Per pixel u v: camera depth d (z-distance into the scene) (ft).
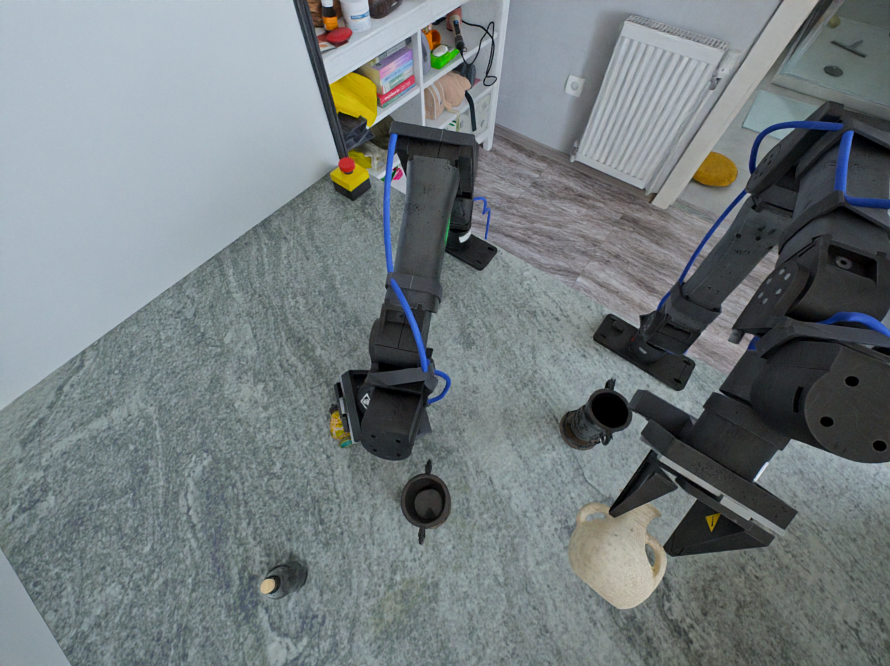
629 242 5.856
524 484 1.981
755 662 1.627
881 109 7.386
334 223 2.909
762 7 3.970
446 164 1.303
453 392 2.232
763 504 0.921
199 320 2.475
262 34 2.205
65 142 1.776
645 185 5.865
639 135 5.355
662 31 4.394
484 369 2.306
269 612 1.711
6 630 1.546
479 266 2.660
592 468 2.021
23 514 1.907
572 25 5.165
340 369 2.304
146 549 1.832
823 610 1.718
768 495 0.919
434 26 5.313
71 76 1.674
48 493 1.955
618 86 5.064
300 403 2.197
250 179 2.651
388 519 1.898
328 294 2.579
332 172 2.940
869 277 0.911
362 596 1.741
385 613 1.709
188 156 2.243
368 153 4.745
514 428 2.127
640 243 5.847
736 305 5.280
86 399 2.207
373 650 1.645
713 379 2.276
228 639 1.663
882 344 0.816
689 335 1.899
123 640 1.660
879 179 1.058
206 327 2.449
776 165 1.359
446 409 2.181
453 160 1.304
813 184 1.137
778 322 0.890
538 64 5.823
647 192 5.961
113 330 2.436
